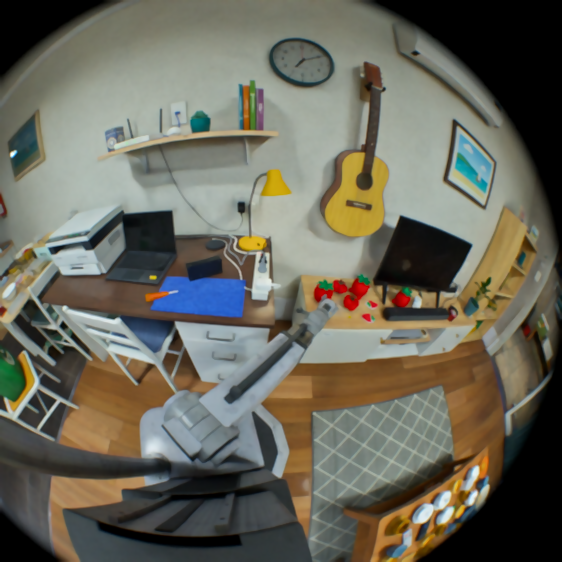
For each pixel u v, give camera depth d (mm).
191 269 752
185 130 689
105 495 574
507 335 692
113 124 624
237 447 330
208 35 307
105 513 77
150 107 588
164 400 1116
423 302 993
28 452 70
